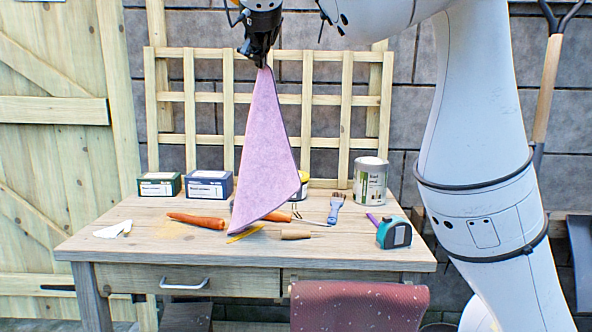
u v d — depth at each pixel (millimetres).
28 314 1553
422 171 298
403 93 1175
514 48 1127
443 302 1402
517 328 317
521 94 1167
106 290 808
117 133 1282
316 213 972
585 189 1255
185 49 1103
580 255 1175
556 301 318
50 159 1346
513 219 268
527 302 305
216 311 1438
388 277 787
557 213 1240
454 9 241
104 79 1256
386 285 750
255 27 595
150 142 1151
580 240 1183
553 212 1248
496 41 228
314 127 1214
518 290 299
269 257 747
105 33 1185
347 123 1129
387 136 1132
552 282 310
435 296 1395
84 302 810
